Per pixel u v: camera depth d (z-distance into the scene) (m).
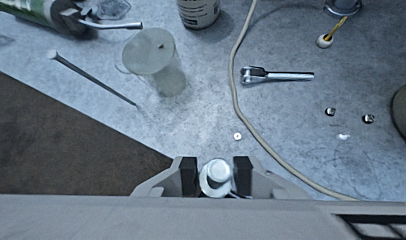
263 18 0.300
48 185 1.268
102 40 0.351
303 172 0.219
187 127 0.263
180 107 0.275
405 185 0.197
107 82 0.316
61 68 0.347
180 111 0.273
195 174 0.089
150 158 1.199
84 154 1.295
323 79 0.250
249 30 0.298
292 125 0.238
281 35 0.284
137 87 0.301
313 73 0.243
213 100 0.269
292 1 0.301
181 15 0.297
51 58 0.144
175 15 0.338
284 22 0.291
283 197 0.058
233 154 0.240
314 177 0.215
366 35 0.259
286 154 0.228
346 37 0.264
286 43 0.278
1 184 1.339
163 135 0.266
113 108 0.296
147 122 0.277
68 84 0.330
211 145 0.249
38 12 0.321
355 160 0.213
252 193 0.083
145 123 0.277
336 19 0.276
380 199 0.197
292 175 0.220
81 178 1.241
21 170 1.346
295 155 0.226
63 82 0.334
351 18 0.272
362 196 0.201
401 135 0.213
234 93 0.255
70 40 0.367
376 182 0.203
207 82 0.281
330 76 0.250
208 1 0.261
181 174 0.086
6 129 1.498
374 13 0.268
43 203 0.052
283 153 0.229
